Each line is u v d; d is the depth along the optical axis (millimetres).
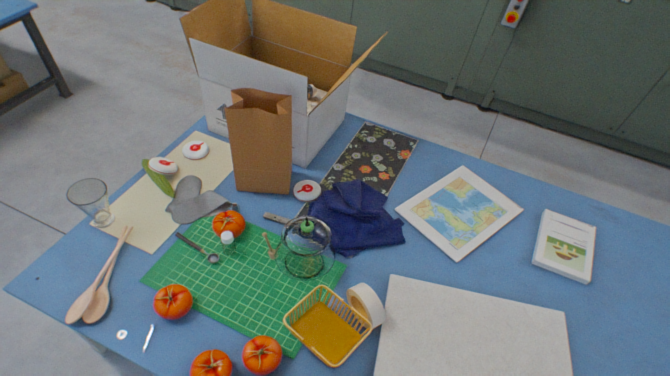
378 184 1409
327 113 1390
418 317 1081
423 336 1050
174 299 1046
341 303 1127
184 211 1262
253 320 1077
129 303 1085
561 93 2290
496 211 1360
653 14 1865
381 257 1229
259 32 1482
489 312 1104
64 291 1093
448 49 2388
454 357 1022
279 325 1073
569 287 1210
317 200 1321
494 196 1401
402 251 1247
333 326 1080
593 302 1184
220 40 1367
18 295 1077
